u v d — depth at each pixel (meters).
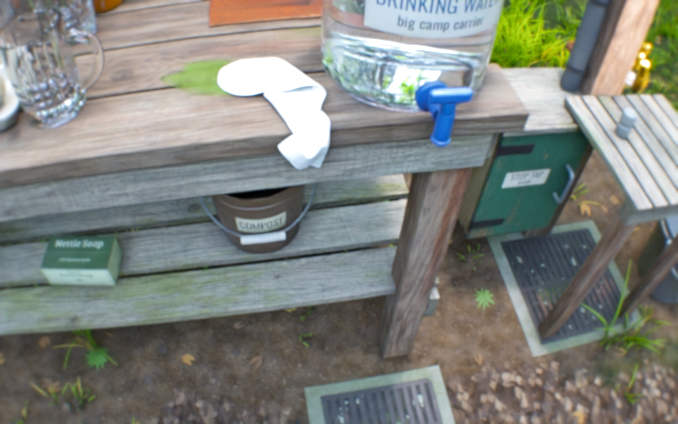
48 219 1.134
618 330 1.308
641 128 1.018
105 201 0.647
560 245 1.497
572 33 2.346
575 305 1.163
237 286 1.043
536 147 1.101
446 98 0.541
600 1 0.927
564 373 1.232
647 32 2.398
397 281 1.031
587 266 1.058
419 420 1.156
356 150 0.659
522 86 1.123
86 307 0.992
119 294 1.017
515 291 1.392
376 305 1.360
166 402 1.164
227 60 0.696
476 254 1.473
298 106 0.621
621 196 1.642
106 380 1.188
